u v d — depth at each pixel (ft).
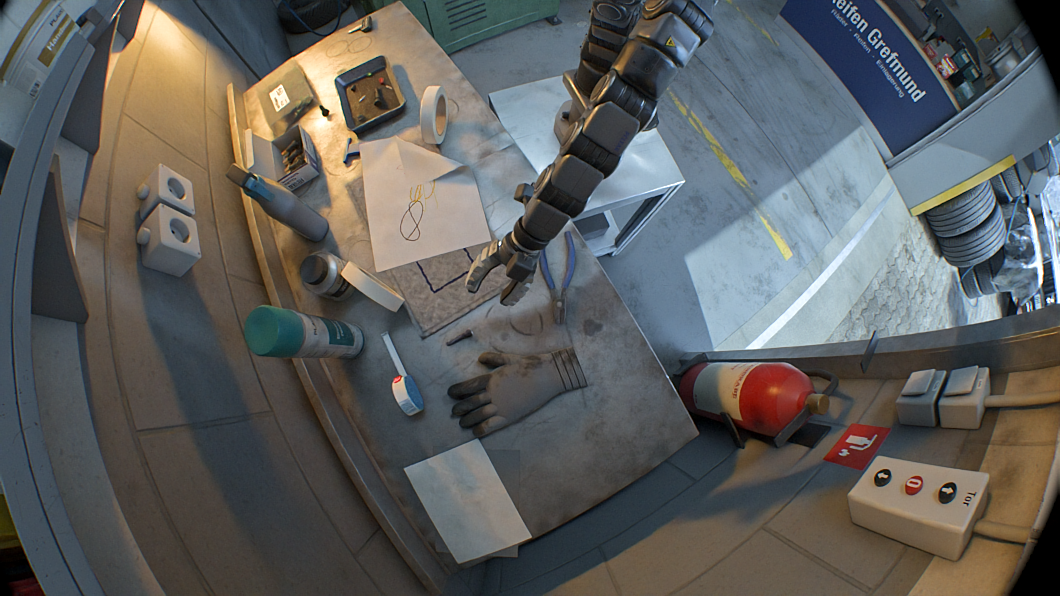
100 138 0.672
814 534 0.937
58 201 0.287
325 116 2.227
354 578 1.170
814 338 4.557
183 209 1.146
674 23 0.751
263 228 1.963
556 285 1.963
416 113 2.200
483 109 2.187
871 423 1.194
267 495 1.064
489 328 1.930
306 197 2.114
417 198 2.061
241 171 1.270
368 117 2.202
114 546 0.319
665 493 2.166
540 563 2.129
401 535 1.572
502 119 2.763
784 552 0.983
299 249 2.048
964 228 3.306
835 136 5.272
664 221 4.960
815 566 0.777
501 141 2.135
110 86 0.762
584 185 1.091
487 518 1.735
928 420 0.776
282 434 1.391
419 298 1.954
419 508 1.755
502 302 1.598
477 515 1.740
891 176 5.076
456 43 5.386
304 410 1.680
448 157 2.125
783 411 1.603
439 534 1.721
